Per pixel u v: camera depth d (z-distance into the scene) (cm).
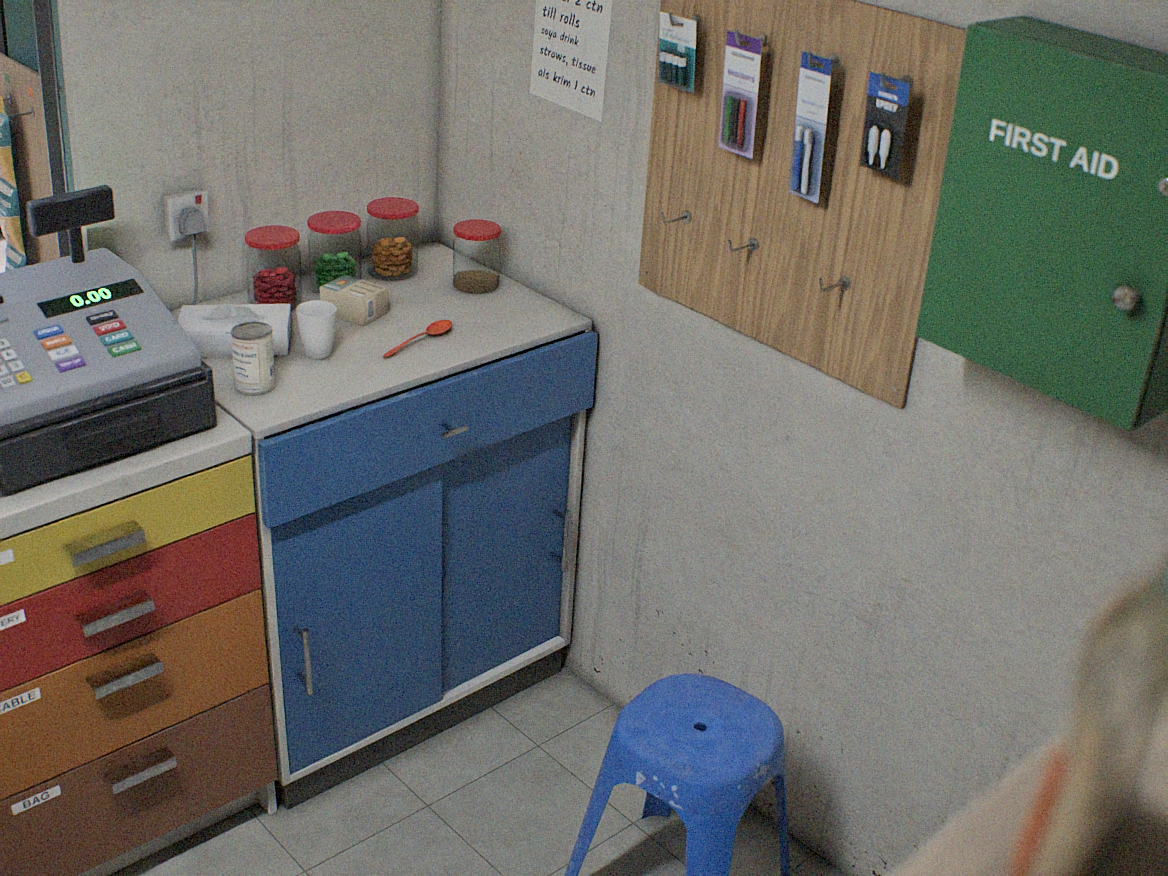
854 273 217.3
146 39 238.6
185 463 217.6
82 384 206.9
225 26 248.4
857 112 207.4
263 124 262.9
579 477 288.1
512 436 265.7
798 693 257.9
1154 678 47.8
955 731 229.8
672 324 255.4
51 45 242.3
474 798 276.3
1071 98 164.7
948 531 219.1
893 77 200.3
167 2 238.4
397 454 246.5
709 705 238.3
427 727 289.4
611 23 244.0
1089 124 163.9
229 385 238.6
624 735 230.0
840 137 211.3
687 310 251.2
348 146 278.9
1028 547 207.6
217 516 226.8
